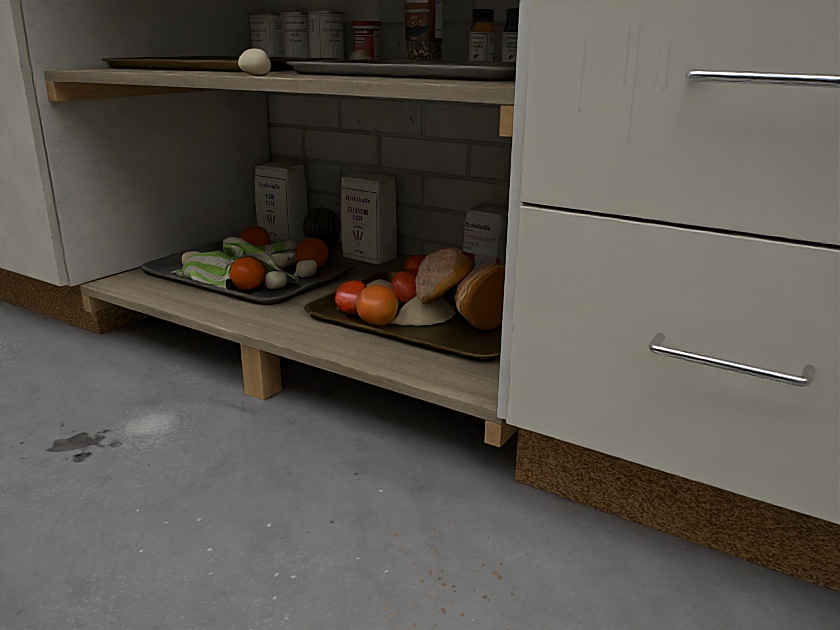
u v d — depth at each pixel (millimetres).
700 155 649
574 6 668
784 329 655
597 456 887
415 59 1318
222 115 1580
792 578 793
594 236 729
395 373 1015
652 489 859
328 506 914
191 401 1177
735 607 751
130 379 1251
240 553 828
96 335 1437
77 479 963
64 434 1073
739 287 666
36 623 721
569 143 713
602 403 784
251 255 1451
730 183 642
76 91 1255
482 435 1083
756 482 715
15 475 969
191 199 1556
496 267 1129
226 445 1050
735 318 677
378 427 1103
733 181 640
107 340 1413
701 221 666
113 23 1313
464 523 884
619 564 815
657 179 677
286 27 1467
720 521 823
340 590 773
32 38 1194
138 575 790
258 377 1171
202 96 1523
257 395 1188
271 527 873
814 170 602
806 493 690
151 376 1263
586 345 773
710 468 738
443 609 748
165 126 1459
